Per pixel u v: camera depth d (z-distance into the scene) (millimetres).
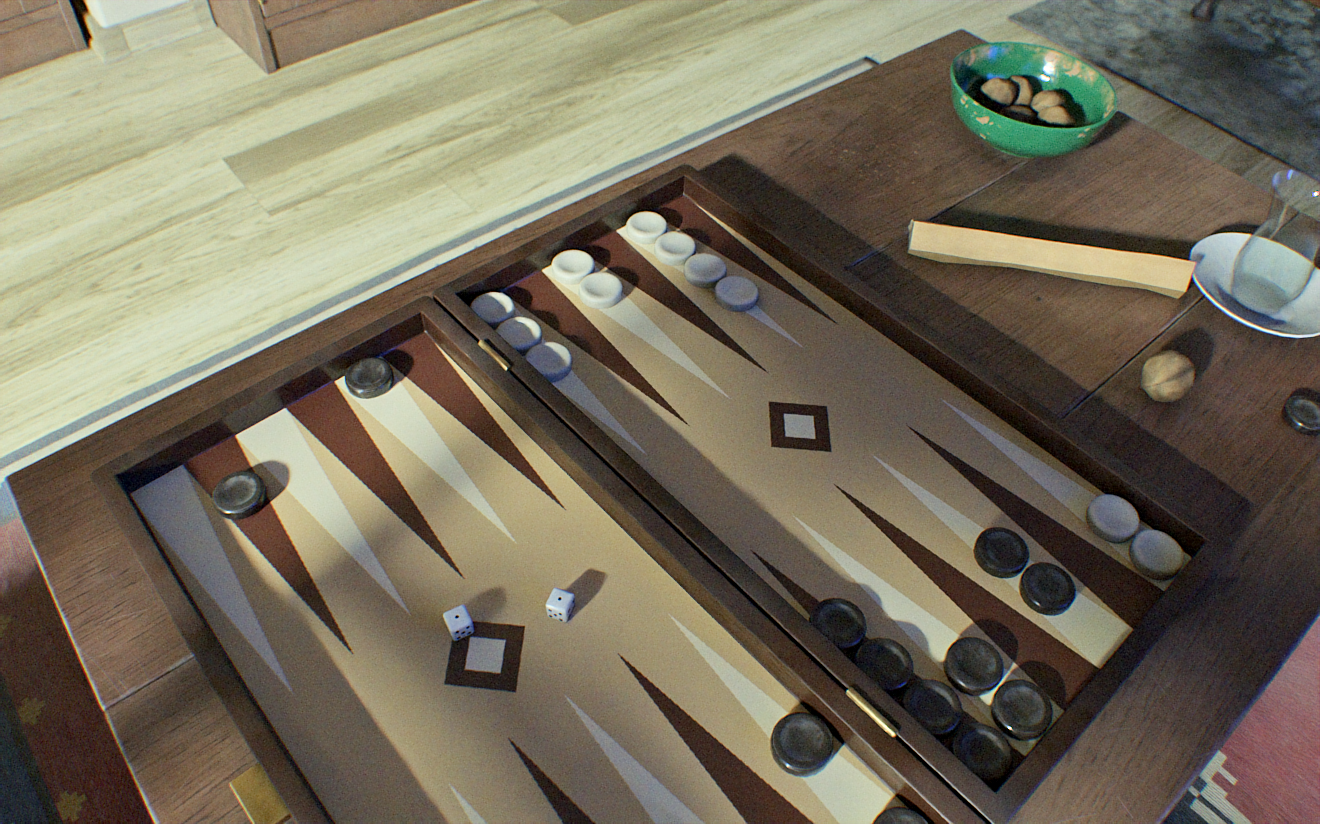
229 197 1465
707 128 1609
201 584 502
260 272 1350
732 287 658
